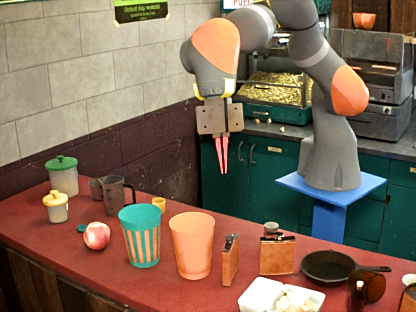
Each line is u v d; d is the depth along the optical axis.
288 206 2.705
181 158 2.841
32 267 1.401
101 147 2.245
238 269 1.284
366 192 1.682
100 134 2.224
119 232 1.508
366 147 2.312
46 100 1.907
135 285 1.222
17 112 1.789
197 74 1.173
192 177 2.980
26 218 1.606
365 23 2.336
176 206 1.687
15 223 1.567
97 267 1.307
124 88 2.310
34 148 1.896
